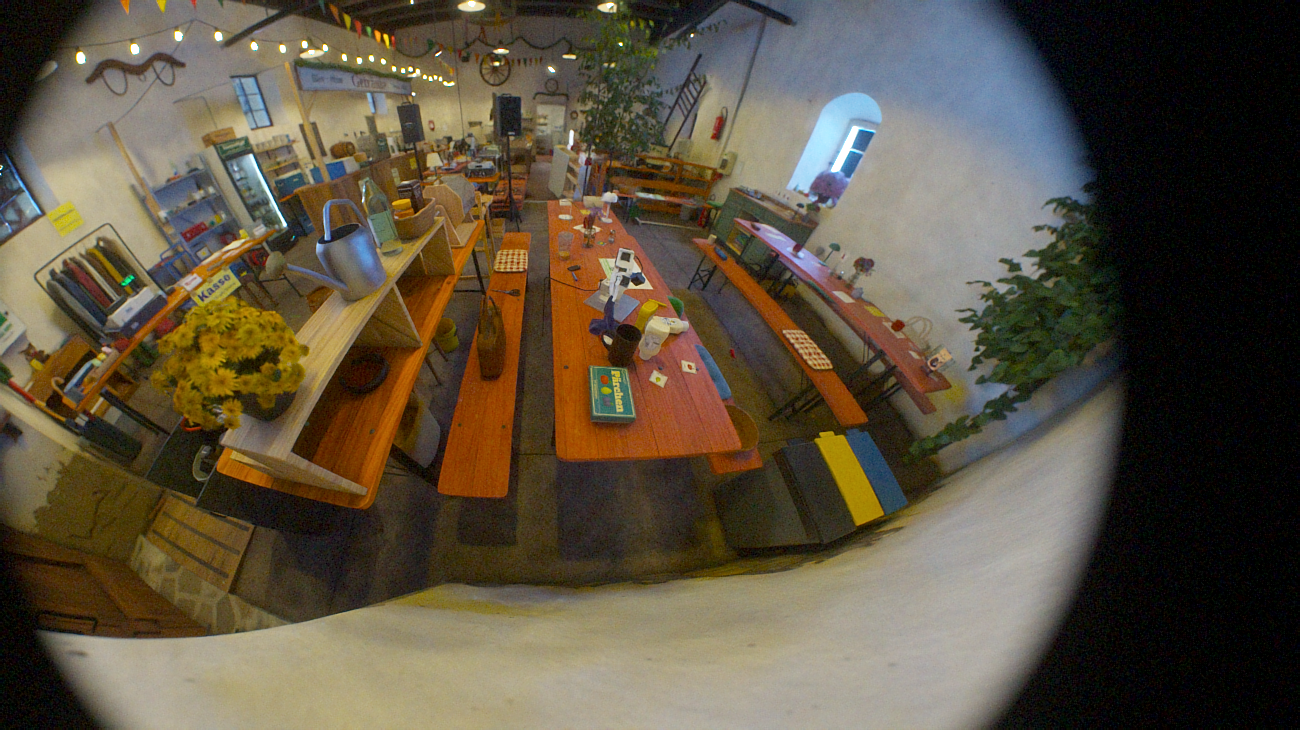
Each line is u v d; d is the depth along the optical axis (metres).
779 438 1.379
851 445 0.758
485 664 0.238
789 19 1.527
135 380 1.374
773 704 0.099
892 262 1.443
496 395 1.036
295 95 1.655
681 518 1.103
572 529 1.083
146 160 1.145
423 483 1.195
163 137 1.239
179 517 0.789
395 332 0.765
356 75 2.330
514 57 5.770
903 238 1.304
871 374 1.706
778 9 1.656
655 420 0.662
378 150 3.266
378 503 1.103
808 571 0.431
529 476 1.252
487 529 1.070
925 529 0.304
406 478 1.204
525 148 5.224
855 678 0.082
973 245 0.743
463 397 1.023
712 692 0.142
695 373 0.775
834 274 1.501
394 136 6.524
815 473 0.698
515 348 1.221
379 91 2.884
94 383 0.543
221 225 2.396
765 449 1.334
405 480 1.197
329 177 2.437
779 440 1.370
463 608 0.486
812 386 1.162
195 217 1.985
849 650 0.117
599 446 0.611
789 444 0.791
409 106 2.202
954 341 0.965
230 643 0.122
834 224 1.992
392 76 3.023
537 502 1.165
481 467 0.833
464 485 0.788
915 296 1.269
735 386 1.671
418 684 0.172
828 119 1.783
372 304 0.539
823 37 1.337
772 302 1.635
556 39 5.385
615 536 1.060
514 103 2.277
